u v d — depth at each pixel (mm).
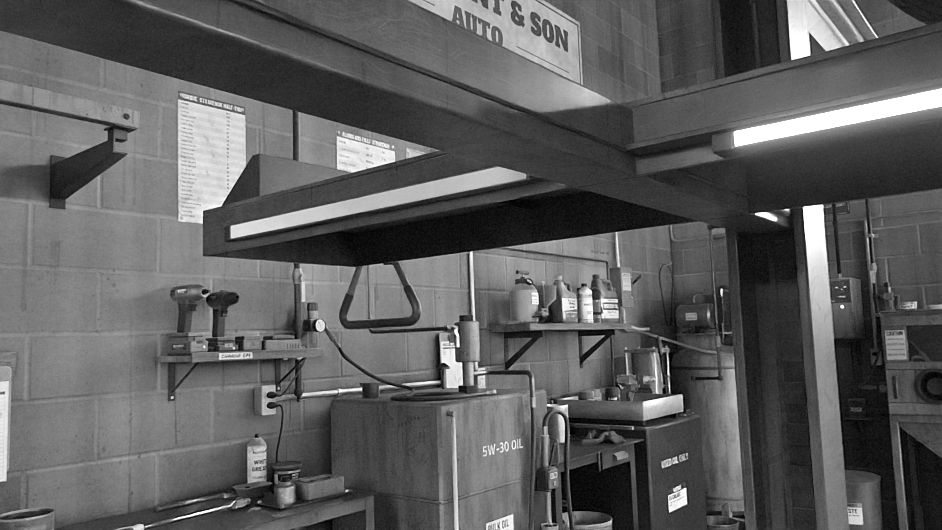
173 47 561
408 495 2641
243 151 2829
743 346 1707
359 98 691
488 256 3993
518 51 4400
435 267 3645
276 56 585
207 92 2732
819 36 4140
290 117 3024
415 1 3702
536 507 2968
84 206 2350
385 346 3330
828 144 1330
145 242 2495
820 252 1721
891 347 4290
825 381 1654
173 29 529
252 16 565
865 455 4930
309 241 2060
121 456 2372
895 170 1289
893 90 821
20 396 2158
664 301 5709
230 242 1730
